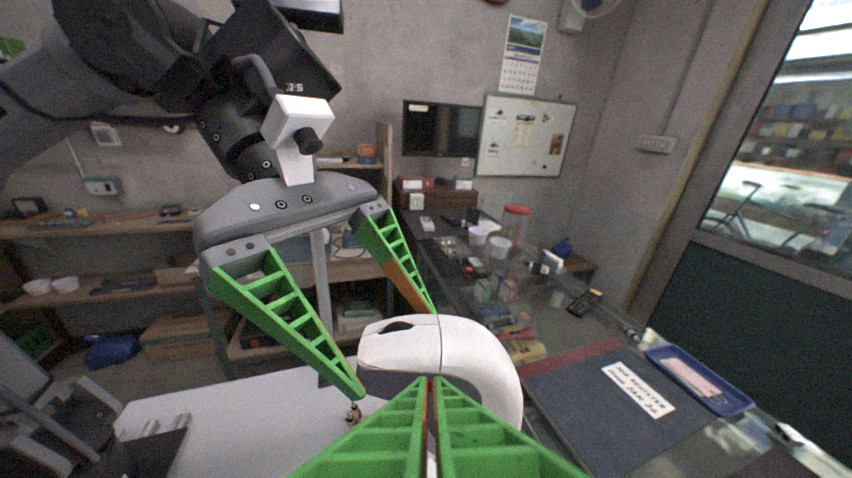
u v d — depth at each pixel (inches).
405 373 6.41
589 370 21.83
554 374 21.25
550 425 18.29
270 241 7.28
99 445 13.43
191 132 51.43
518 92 67.53
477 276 34.37
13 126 7.05
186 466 16.66
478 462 2.67
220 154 7.74
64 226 44.09
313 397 21.35
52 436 11.81
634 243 71.31
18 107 6.88
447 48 58.81
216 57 7.27
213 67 7.40
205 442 17.94
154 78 6.85
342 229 57.83
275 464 17.12
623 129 72.19
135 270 58.17
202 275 6.15
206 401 20.43
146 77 6.81
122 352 57.85
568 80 70.45
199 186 55.44
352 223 9.69
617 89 73.02
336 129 58.81
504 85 65.75
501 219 82.61
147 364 59.14
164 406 19.84
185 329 59.23
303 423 19.52
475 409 3.94
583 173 84.93
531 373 21.18
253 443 18.11
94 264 55.39
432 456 18.18
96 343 56.85
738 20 49.90
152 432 17.94
